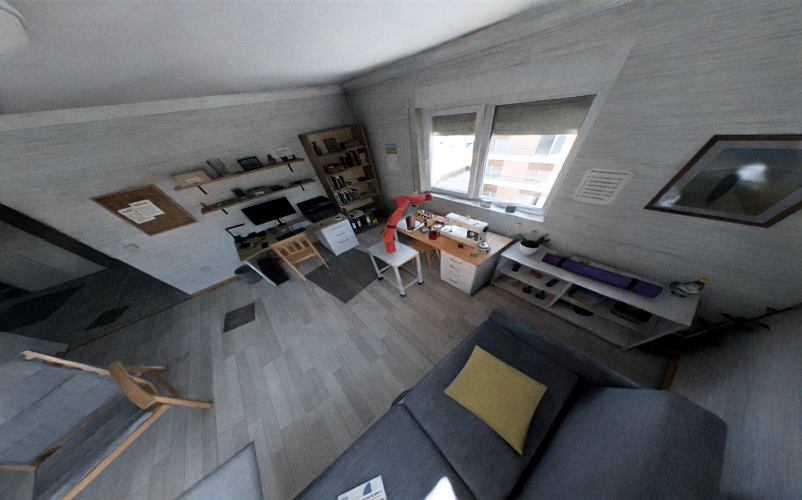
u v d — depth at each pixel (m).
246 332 2.156
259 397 1.616
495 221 2.093
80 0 0.477
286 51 1.026
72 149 1.612
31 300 3.236
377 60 1.518
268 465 1.283
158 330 2.347
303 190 2.866
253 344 2.023
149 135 1.801
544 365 1.226
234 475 1.263
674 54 0.860
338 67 1.538
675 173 1.057
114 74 0.960
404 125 2.164
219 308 2.510
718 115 0.874
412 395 1.195
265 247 2.379
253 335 2.112
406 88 1.871
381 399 1.494
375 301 2.268
